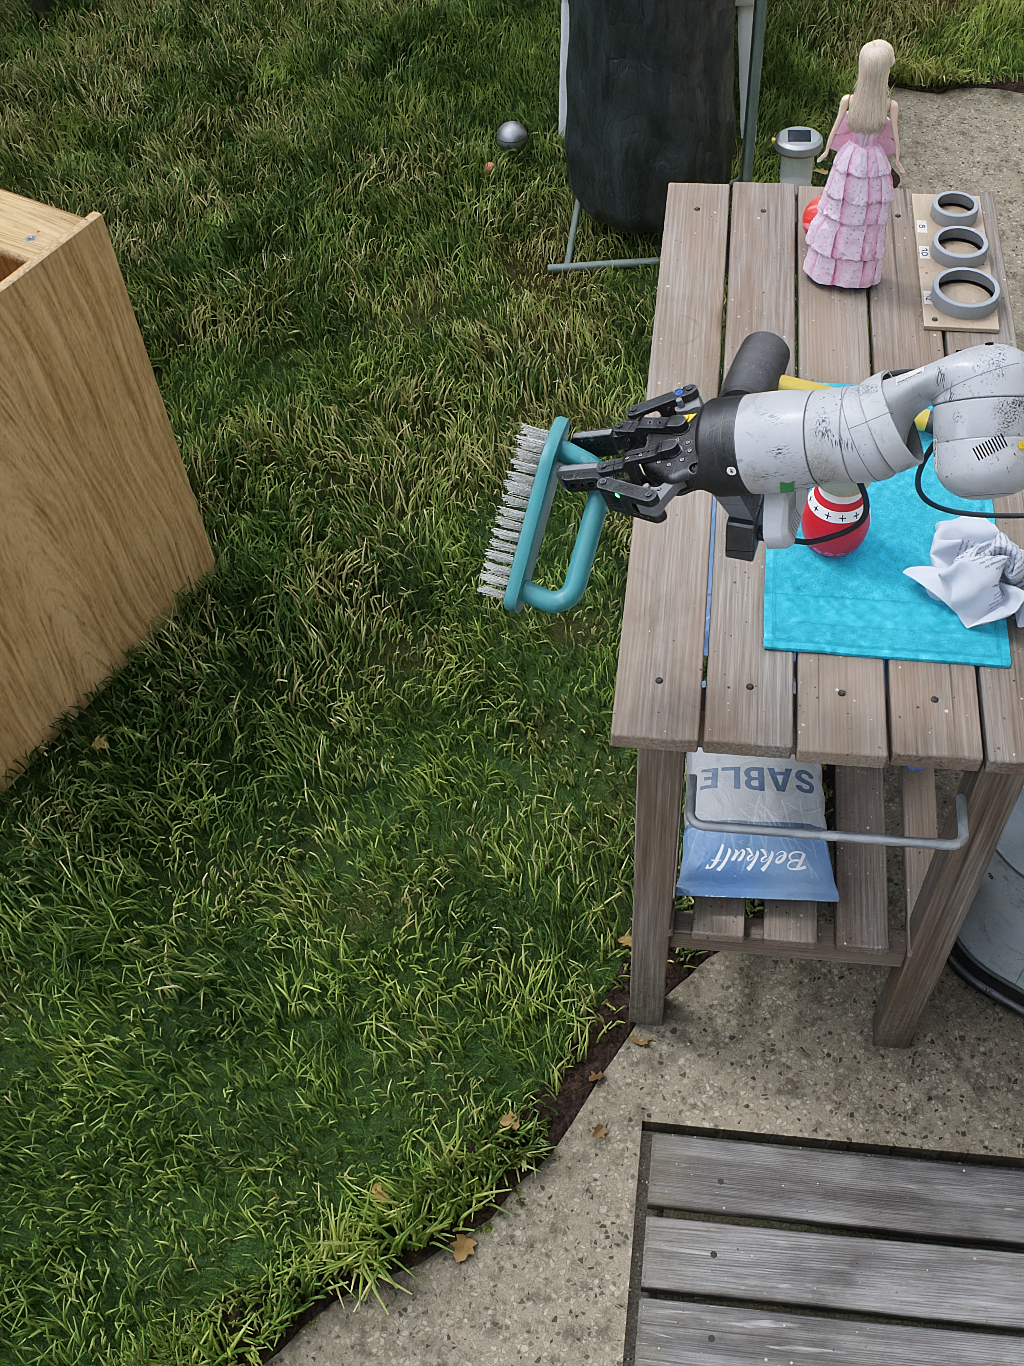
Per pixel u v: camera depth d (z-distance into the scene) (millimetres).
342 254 2937
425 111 3303
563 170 3090
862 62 1404
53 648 2107
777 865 1599
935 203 1674
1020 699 1241
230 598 2330
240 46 3533
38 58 3561
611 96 2591
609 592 2303
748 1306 1624
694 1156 1721
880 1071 1780
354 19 3529
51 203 3150
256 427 2577
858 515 1303
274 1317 1581
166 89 3404
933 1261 1625
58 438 1935
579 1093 1783
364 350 2753
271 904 1993
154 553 2229
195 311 2773
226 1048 1860
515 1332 1611
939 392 927
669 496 1029
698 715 1252
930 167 3029
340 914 1976
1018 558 1267
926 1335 1574
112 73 3451
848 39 3405
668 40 2482
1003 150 3057
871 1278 1618
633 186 2722
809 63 3344
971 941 1792
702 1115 1759
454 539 2418
